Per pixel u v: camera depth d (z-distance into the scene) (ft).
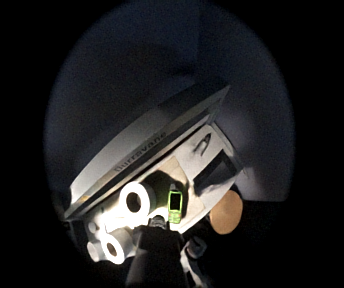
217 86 0.832
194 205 1.125
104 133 1.246
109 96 0.922
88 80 0.580
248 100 0.817
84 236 1.119
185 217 1.072
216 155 1.364
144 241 0.328
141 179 1.380
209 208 1.071
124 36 0.512
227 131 1.542
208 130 1.570
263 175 0.913
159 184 1.316
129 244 0.846
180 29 0.715
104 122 1.120
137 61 0.834
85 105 0.730
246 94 0.804
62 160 0.758
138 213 0.868
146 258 0.202
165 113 0.741
